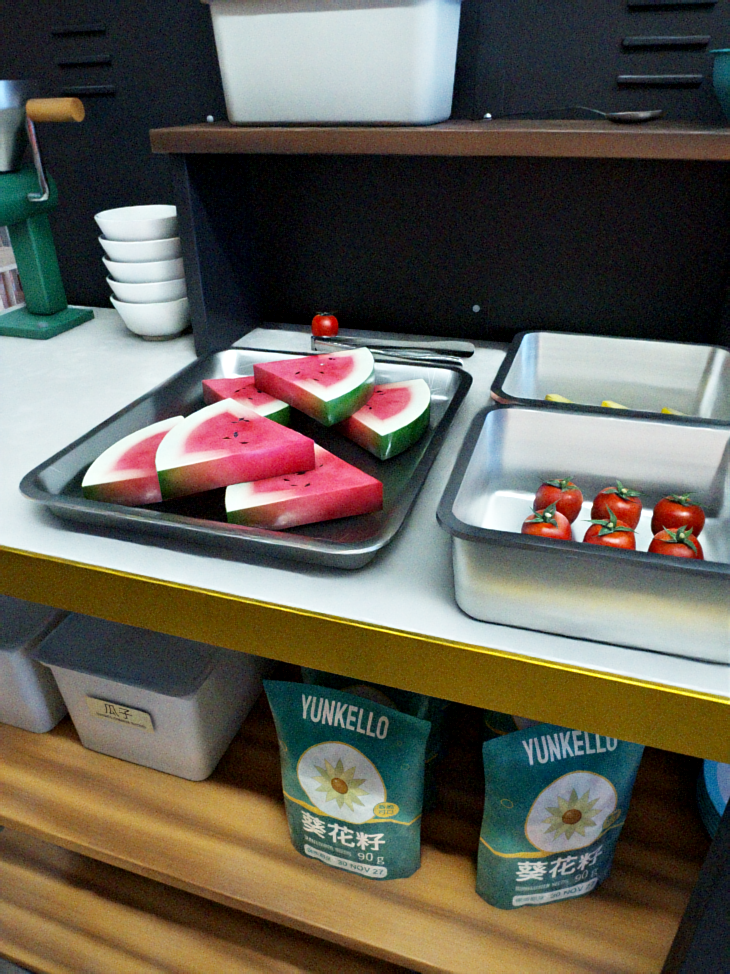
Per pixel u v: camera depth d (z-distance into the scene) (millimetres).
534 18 642
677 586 328
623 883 627
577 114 668
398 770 562
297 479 468
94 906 953
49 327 818
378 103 585
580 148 536
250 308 815
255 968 883
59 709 790
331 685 633
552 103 670
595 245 719
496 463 480
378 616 387
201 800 709
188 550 444
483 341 782
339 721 570
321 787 593
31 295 851
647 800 699
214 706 706
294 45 581
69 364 743
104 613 449
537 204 718
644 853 651
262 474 465
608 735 364
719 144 506
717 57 529
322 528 462
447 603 395
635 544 402
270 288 859
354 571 423
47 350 784
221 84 760
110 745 740
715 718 337
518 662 359
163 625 436
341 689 630
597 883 621
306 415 602
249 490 456
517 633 373
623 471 460
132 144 825
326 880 635
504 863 578
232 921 933
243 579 418
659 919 599
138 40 764
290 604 398
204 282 714
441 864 646
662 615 340
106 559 437
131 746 727
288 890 628
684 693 336
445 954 579
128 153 832
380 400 579
